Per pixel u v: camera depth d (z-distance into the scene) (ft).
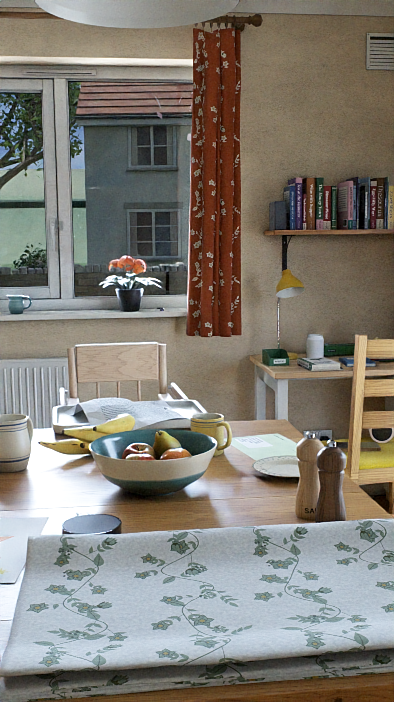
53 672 2.986
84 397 12.324
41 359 11.917
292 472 5.796
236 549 4.222
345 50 12.130
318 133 12.244
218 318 12.047
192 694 2.982
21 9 11.475
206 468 5.401
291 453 6.366
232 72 11.412
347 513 4.957
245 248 12.335
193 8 5.242
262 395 12.303
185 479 5.218
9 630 3.496
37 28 11.536
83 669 2.993
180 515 4.958
